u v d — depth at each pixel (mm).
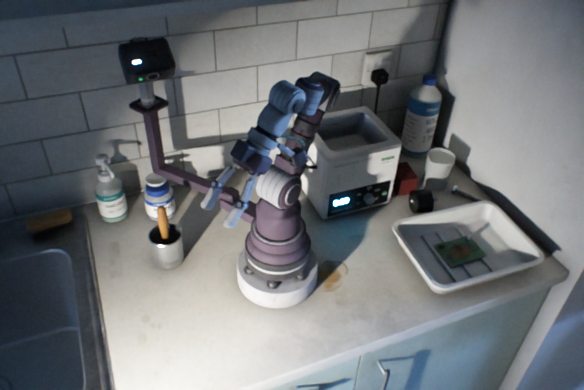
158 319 1036
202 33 1150
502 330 1282
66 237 1196
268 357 981
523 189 1264
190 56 1171
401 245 1210
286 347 999
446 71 1438
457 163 1482
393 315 1068
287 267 1020
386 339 1030
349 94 1415
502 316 1232
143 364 959
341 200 1247
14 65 1036
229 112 1299
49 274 1198
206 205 782
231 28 1171
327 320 1052
